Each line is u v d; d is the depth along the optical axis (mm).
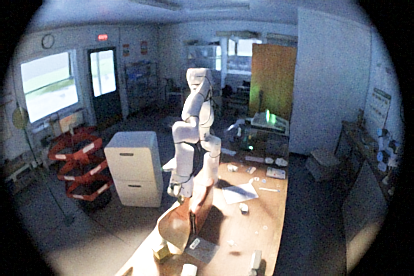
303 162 2935
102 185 1956
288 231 1700
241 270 638
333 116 2503
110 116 4332
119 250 1487
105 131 4169
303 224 1748
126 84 4602
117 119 4584
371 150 1492
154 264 666
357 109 2232
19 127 1161
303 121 2793
